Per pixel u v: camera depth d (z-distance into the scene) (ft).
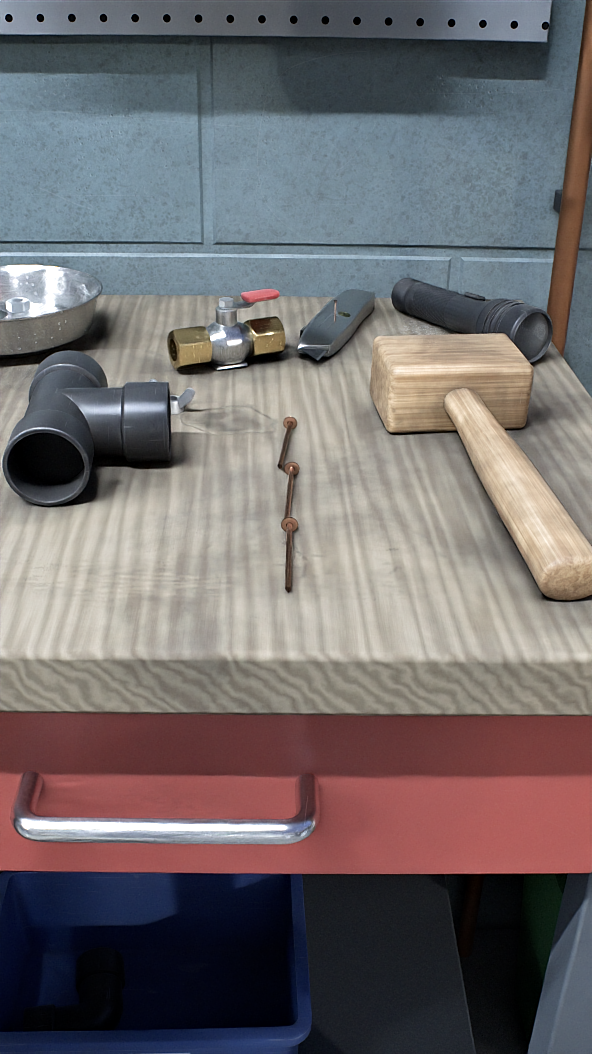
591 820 1.766
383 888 3.766
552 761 1.699
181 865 1.810
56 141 2.888
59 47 2.768
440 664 1.511
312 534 1.815
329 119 2.866
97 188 2.953
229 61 2.790
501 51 2.780
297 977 2.973
